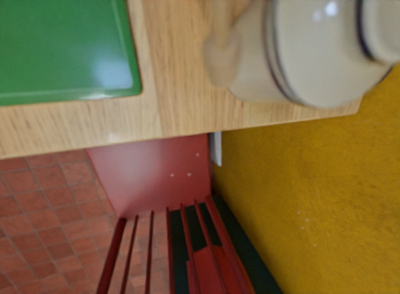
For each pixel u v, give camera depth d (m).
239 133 0.615
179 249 0.636
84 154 0.841
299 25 0.066
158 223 1.127
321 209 0.306
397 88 0.186
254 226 0.597
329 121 0.269
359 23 0.056
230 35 0.062
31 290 1.044
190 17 0.129
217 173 1.003
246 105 0.169
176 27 0.128
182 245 0.653
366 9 0.053
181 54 0.136
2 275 0.954
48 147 0.134
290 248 0.411
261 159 0.488
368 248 0.237
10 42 0.102
